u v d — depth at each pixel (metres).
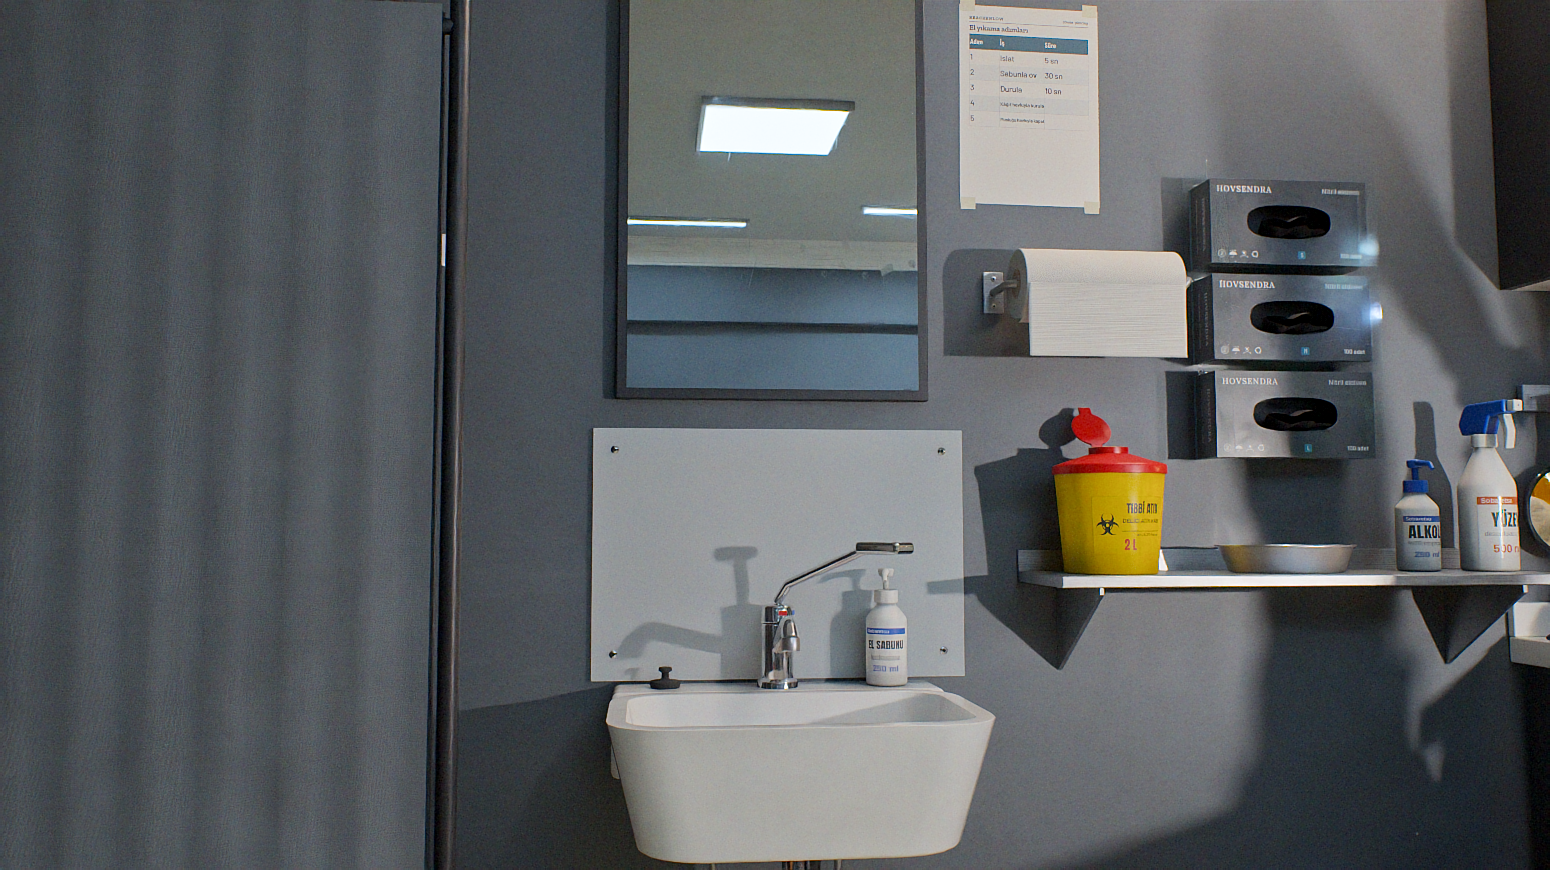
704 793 1.307
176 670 1.179
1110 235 1.798
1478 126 1.876
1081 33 1.816
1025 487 1.755
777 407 1.725
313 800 1.183
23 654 1.163
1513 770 1.802
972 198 1.778
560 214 1.713
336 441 1.212
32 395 1.182
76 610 1.170
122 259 1.203
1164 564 1.760
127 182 1.209
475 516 1.669
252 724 1.183
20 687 1.161
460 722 1.646
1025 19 1.809
